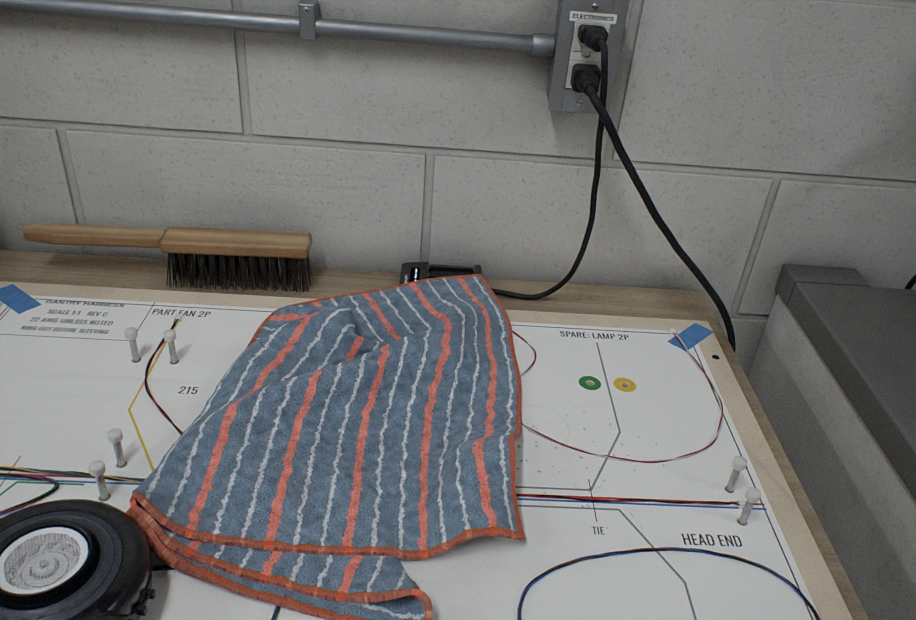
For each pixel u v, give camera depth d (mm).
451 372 719
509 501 581
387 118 844
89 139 850
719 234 934
